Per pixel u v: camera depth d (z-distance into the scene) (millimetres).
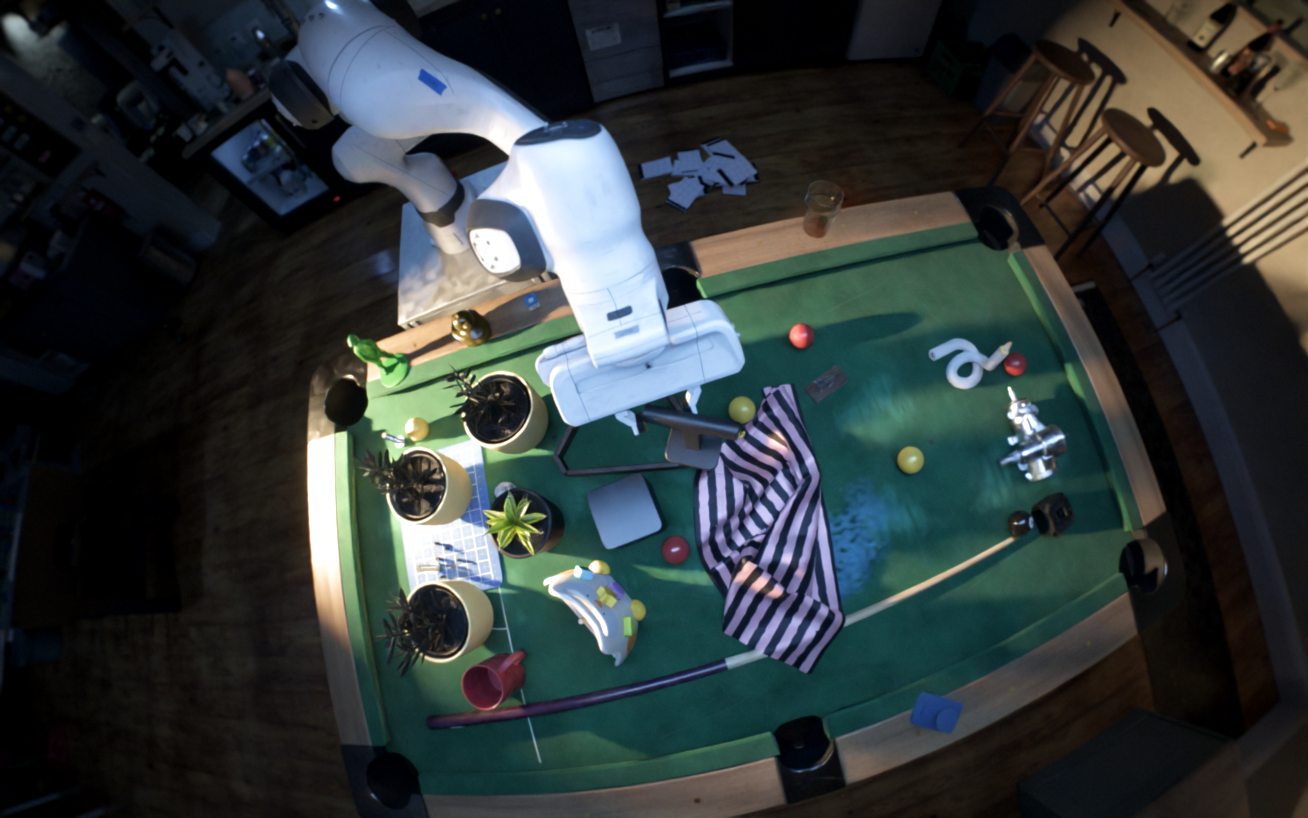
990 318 821
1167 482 1287
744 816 1169
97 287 1760
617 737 659
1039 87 1683
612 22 1779
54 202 1469
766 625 693
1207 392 1272
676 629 712
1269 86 666
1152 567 600
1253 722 850
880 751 568
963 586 670
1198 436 1316
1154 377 1440
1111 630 556
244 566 1641
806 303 875
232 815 1213
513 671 673
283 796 1258
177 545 1722
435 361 883
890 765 556
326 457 845
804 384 823
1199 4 761
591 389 438
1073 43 1395
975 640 635
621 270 343
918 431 769
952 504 719
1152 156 992
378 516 831
